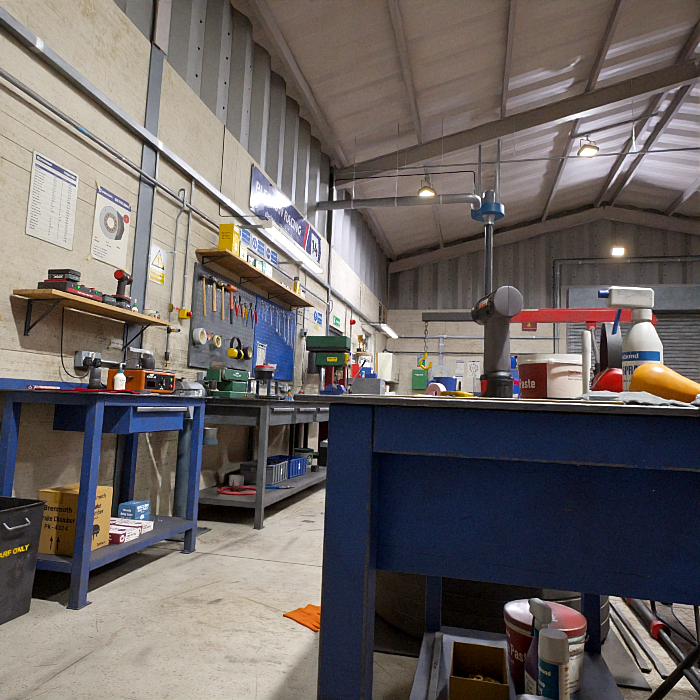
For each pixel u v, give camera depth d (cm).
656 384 73.6
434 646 157.0
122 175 319.9
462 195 677.1
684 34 662.6
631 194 1137.2
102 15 301.4
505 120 736.1
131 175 328.2
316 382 714.2
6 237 241.3
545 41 619.1
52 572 260.1
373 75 617.3
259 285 510.4
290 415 419.2
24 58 250.0
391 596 205.9
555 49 641.5
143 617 211.4
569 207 1207.8
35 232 256.5
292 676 170.4
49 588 238.8
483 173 941.5
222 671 171.8
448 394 108.5
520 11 567.1
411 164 756.9
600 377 110.2
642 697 165.8
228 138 455.2
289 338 602.0
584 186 1090.8
